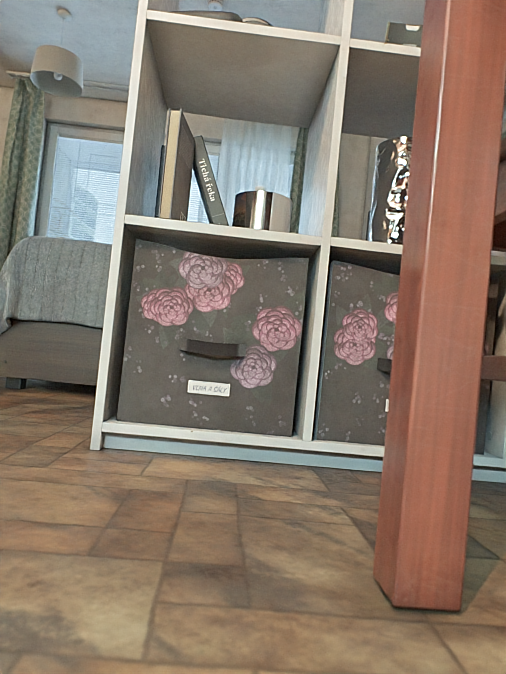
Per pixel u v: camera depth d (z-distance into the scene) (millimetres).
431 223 393
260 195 1015
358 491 745
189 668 293
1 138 4860
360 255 929
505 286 933
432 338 391
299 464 886
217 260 891
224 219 1004
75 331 1609
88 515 530
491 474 906
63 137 4973
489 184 397
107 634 319
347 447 871
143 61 882
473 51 399
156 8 948
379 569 422
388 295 904
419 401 389
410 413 390
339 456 891
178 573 415
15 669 277
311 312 908
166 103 1166
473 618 388
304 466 882
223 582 407
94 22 3741
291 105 1117
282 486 730
